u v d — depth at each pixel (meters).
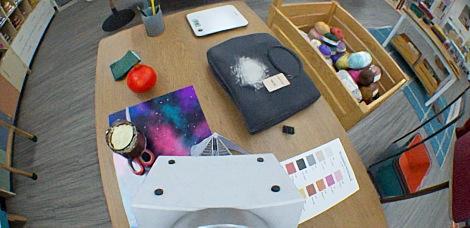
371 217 0.352
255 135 0.486
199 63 0.607
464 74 2.078
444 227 0.607
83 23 2.085
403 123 1.317
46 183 0.999
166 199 0.101
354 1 2.538
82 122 1.305
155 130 0.487
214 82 0.569
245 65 0.511
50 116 1.320
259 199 0.103
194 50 0.638
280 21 0.848
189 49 0.641
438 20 2.826
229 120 0.507
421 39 2.307
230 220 0.084
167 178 0.125
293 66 0.519
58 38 1.968
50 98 1.426
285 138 0.480
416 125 1.300
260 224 0.089
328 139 0.478
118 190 0.401
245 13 0.761
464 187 0.140
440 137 1.194
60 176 1.054
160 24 0.649
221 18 0.709
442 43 1.102
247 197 0.105
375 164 0.977
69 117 1.324
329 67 0.656
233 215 0.088
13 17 1.235
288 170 0.436
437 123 1.294
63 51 1.792
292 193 0.106
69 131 1.257
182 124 0.498
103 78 0.580
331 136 0.482
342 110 0.663
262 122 0.440
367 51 0.872
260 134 0.487
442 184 0.288
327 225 0.360
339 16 0.972
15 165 1.007
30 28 1.602
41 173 1.033
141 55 0.608
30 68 1.682
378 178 0.975
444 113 1.368
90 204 0.985
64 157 1.138
